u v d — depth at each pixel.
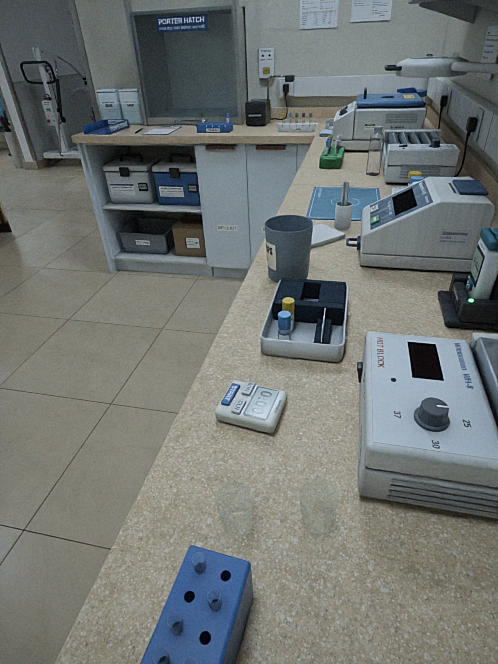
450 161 1.295
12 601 1.212
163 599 0.377
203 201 2.487
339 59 2.394
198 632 0.302
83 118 6.416
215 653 0.291
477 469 0.381
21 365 2.120
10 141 5.485
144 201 2.682
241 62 2.407
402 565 0.393
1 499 1.490
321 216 1.156
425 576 0.384
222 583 0.328
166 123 2.569
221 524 0.434
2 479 1.559
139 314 2.477
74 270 3.007
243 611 0.336
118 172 2.604
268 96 2.427
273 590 0.380
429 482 0.406
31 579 1.260
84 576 1.261
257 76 2.533
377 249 0.861
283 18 2.343
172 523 0.437
